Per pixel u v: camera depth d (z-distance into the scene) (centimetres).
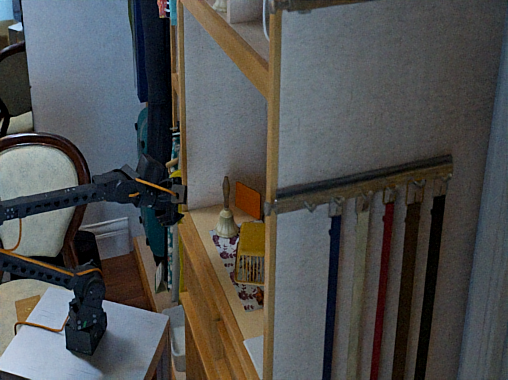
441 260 139.8
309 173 122.5
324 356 131.6
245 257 182.7
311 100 117.9
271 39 112.8
